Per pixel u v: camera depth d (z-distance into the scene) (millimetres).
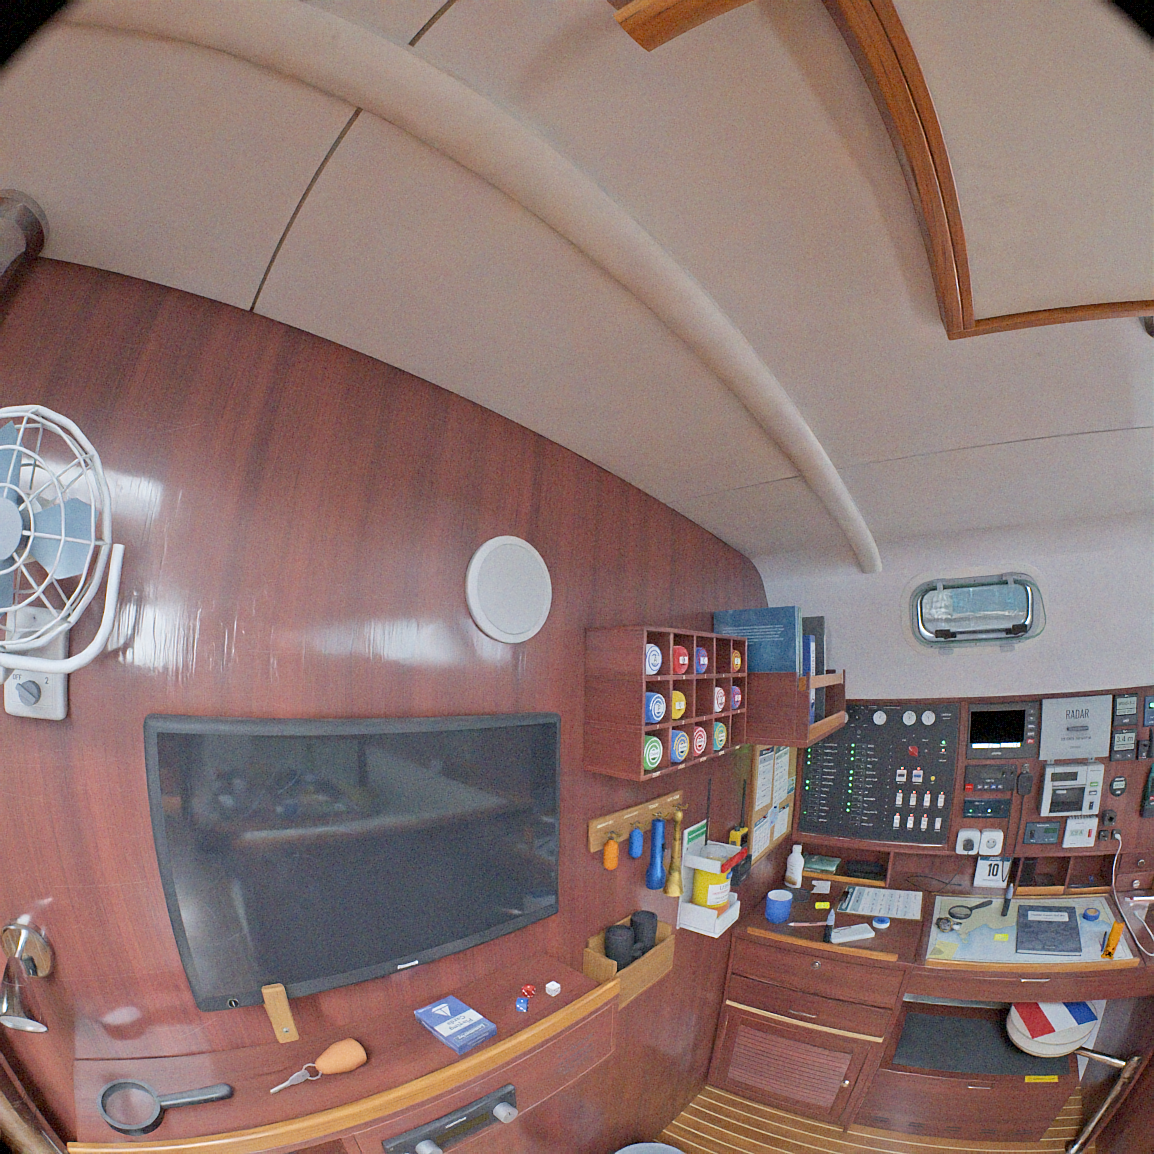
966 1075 612
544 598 728
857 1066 810
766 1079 978
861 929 1049
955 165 173
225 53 99
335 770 391
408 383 573
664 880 858
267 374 426
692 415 665
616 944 725
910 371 472
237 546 408
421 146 242
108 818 268
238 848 307
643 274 378
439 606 599
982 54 75
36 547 178
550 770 597
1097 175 105
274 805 341
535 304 450
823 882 1440
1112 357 293
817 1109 824
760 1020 1060
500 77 187
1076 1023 462
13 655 161
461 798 493
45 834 207
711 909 927
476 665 636
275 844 334
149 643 330
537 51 167
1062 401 413
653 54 168
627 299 438
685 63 172
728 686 946
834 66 147
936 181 191
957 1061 686
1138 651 717
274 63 121
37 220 125
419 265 380
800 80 167
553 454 776
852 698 1385
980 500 767
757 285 394
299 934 328
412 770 453
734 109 206
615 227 323
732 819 1198
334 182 259
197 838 280
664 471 864
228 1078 232
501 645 670
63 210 143
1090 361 321
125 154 135
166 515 348
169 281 307
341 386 500
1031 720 1060
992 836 1063
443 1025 426
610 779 826
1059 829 920
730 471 837
